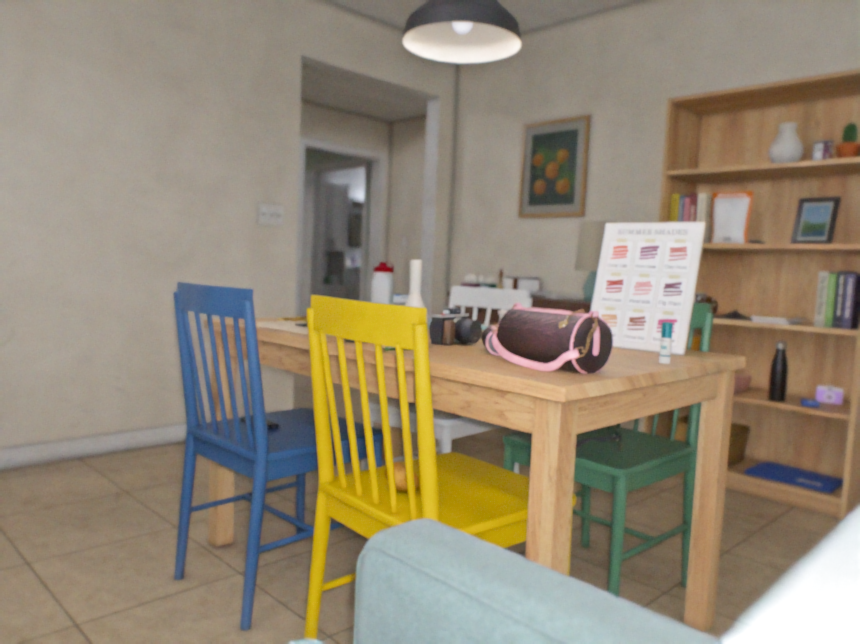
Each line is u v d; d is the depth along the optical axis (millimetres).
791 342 3130
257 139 3591
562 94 4001
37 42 2834
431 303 4630
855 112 2919
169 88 3239
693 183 3409
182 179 3325
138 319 3237
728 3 3299
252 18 3507
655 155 3594
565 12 3828
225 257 3524
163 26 3193
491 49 2031
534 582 756
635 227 1882
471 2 1747
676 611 1911
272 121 3644
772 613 240
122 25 3064
